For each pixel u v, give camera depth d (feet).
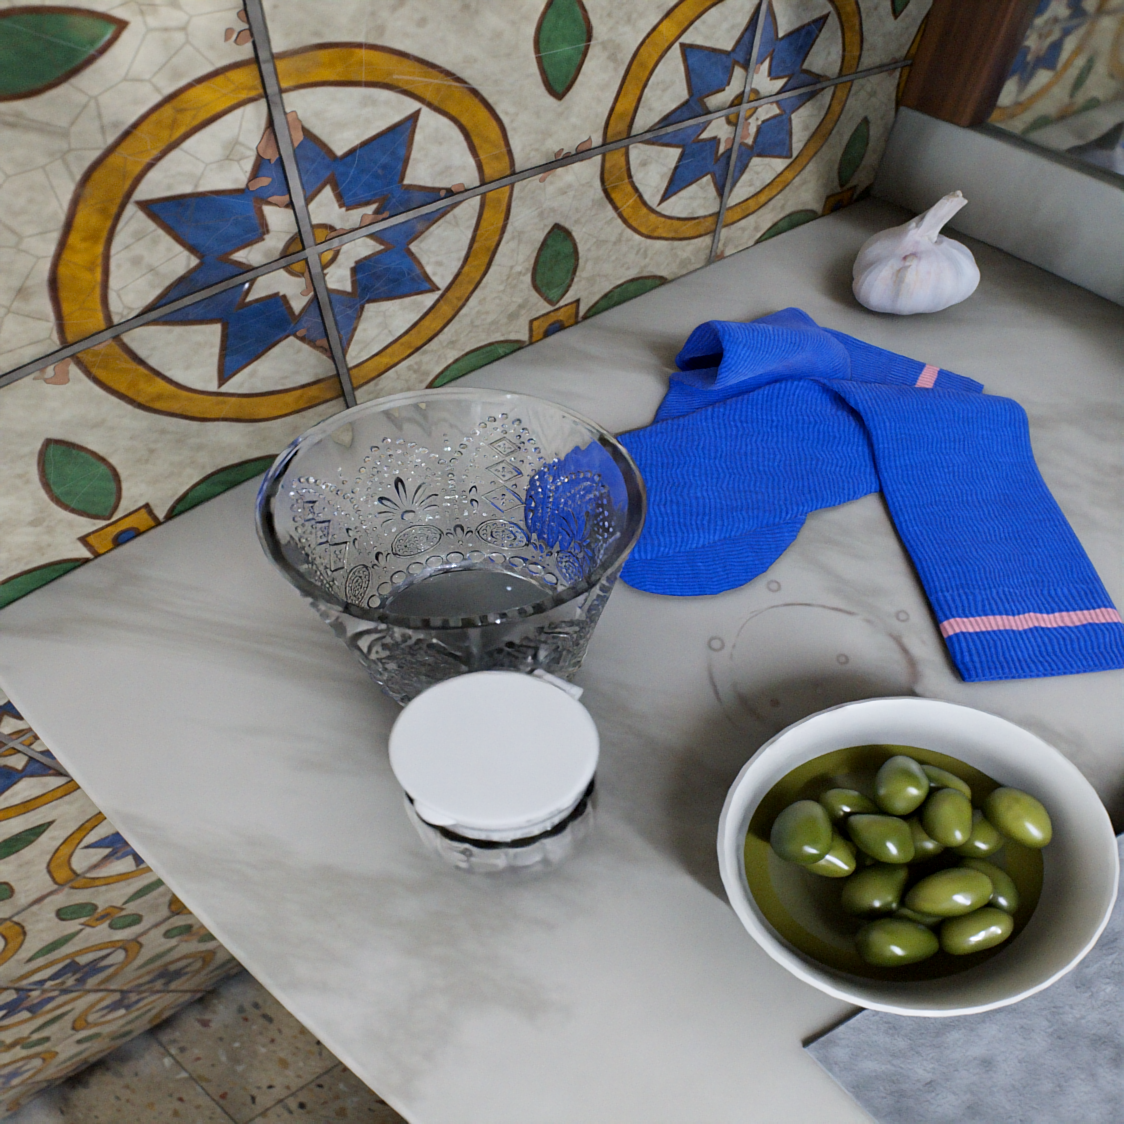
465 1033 0.712
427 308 1.087
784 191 1.394
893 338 1.305
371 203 0.896
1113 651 0.952
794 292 1.371
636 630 0.978
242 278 0.868
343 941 0.762
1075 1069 0.674
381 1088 0.680
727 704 0.923
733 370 1.063
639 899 0.793
